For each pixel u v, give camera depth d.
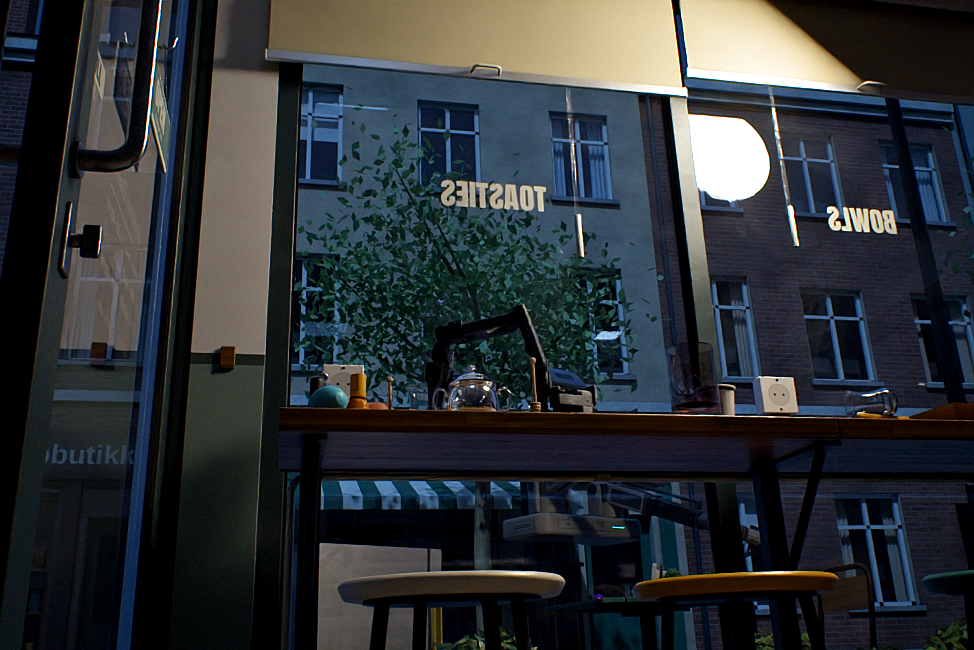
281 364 1.954
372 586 1.163
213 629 1.735
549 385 1.728
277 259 2.033
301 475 1.716
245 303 1.964
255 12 2.215
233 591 1.765
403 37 2.234
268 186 2.067
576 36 2.339
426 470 1.823
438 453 1.672
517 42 2.296
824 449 1.721
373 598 1.205
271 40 2.157
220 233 2.006
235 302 1.960
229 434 1.864
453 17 2.283
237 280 1.977
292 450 1.609
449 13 2.285
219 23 2.185
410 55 2.220
